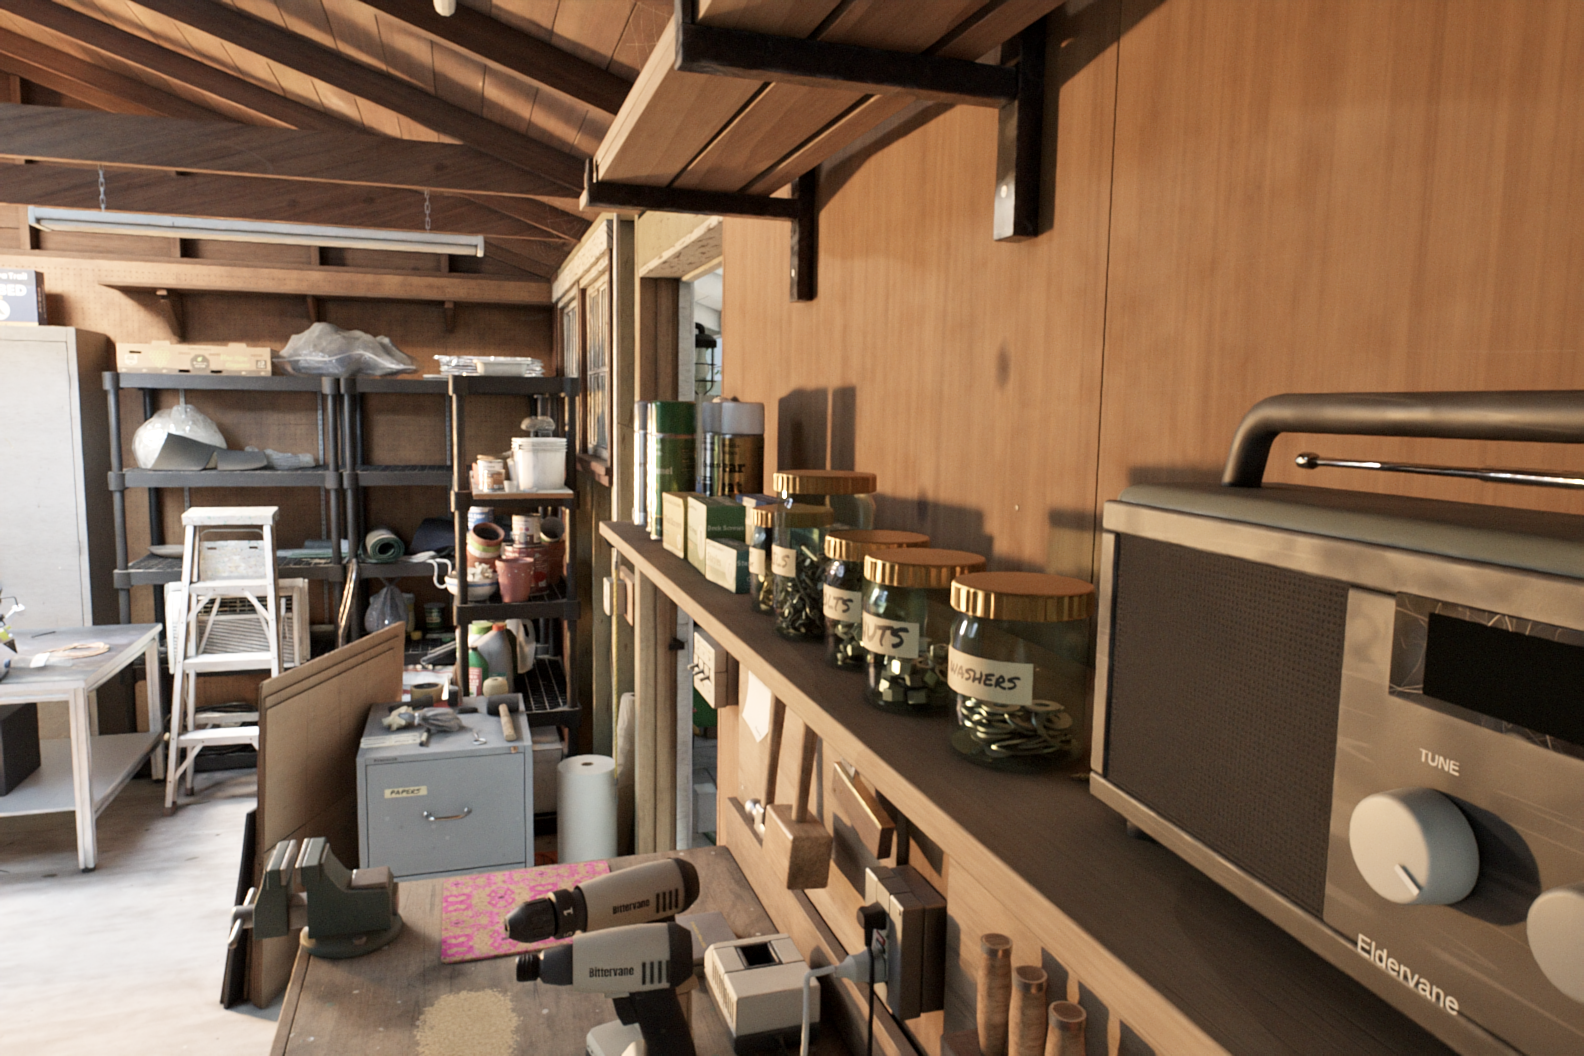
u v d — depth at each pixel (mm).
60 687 3579
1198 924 389
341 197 3933
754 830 1722
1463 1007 286
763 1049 1270
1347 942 328
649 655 2970
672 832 3051
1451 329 522
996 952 879
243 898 2849
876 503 1249
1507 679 271
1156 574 430
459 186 3241
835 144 1142
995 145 959
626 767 3314
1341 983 350
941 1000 1088
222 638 4454
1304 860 349
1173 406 727
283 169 3086
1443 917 292
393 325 5271
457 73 2857
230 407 5084
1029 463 912
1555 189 472
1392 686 308
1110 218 794
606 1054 1182
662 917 1206
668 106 1008
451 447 5422
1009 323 941
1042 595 536
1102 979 371
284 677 2878
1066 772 551
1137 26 757
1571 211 465
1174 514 414
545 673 4590
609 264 3336
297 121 3822
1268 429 427
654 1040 1067
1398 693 306
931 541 1105
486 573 4065
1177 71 716
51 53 4291
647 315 2862
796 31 800
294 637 4547
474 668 4054
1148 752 437
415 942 1518
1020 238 899
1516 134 489
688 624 3004
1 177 3599
